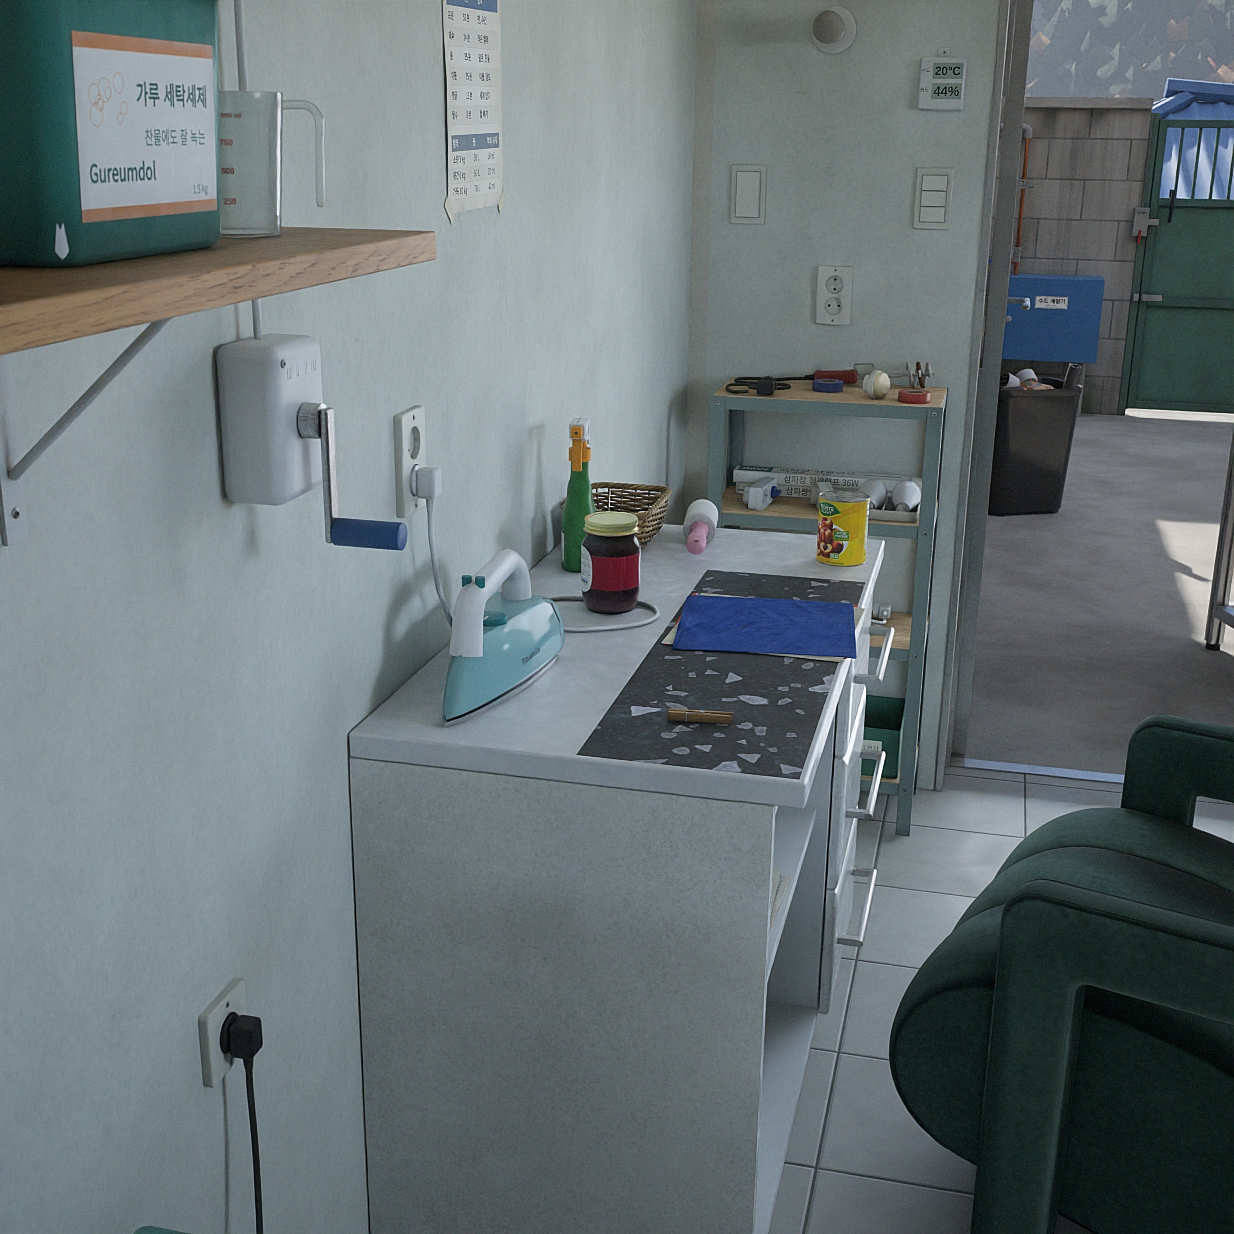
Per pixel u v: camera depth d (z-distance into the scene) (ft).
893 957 9.101
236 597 4.554
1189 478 21.844
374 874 5.601
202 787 4.451
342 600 5.319
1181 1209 6.196
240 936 4.775
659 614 6.768
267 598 4.754
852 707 7.398
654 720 5.593
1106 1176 6.334
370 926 5.674
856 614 6.823
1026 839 7.777
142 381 3.949
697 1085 5.531
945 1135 6.707
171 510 4.146
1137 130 25.239
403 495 5.710
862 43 10.003
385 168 5.358
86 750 3.844
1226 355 25.983
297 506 4.905
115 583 3.908
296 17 4.606
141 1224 4.325
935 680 11.164
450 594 6.408
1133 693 13.438
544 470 7.611
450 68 5.857
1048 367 26.696
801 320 10.630
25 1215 3.760
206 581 4.368
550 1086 5.690
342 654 5.360
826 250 10.449
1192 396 26.311
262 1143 5.066
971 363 10.423
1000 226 10.785
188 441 4.202
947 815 10.997
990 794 11.354
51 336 2.136
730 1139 5.565
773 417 10.880
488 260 6.511
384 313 5.461
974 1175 7.211
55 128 2.452
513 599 6.148
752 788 5.129
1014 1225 6.376
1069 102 25.275
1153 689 13.541
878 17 9.933
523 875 5.448
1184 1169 6.141
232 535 4.496
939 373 10.508
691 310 10.797
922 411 9.777
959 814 11.016
